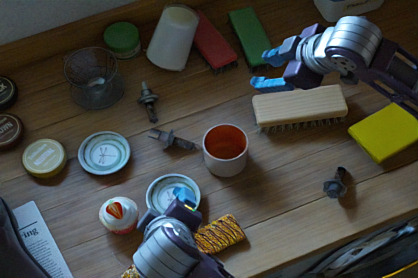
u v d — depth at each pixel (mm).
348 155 1265
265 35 1363
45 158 1250
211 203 1224
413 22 1419
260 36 1361
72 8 1327
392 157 1261
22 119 1324
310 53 1012
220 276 831
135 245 1187
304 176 1246
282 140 1285
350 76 1074
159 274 819
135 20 1404
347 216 1204
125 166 1266
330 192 1196
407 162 1255
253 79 1182
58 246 1190
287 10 1444
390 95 1008
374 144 1249
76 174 1260
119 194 1237
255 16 1388
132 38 1356
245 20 1383
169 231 835
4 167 1272
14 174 1264
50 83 1365
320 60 993
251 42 1354
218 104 1331
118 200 1170
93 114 1325
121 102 1338
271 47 1348
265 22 1429
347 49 934
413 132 1259
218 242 1168
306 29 1077
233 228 1178
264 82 1157
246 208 1217
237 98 1335
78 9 1336
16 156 1283
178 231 850
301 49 1035
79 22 1353
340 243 1202
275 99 1275
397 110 1284
